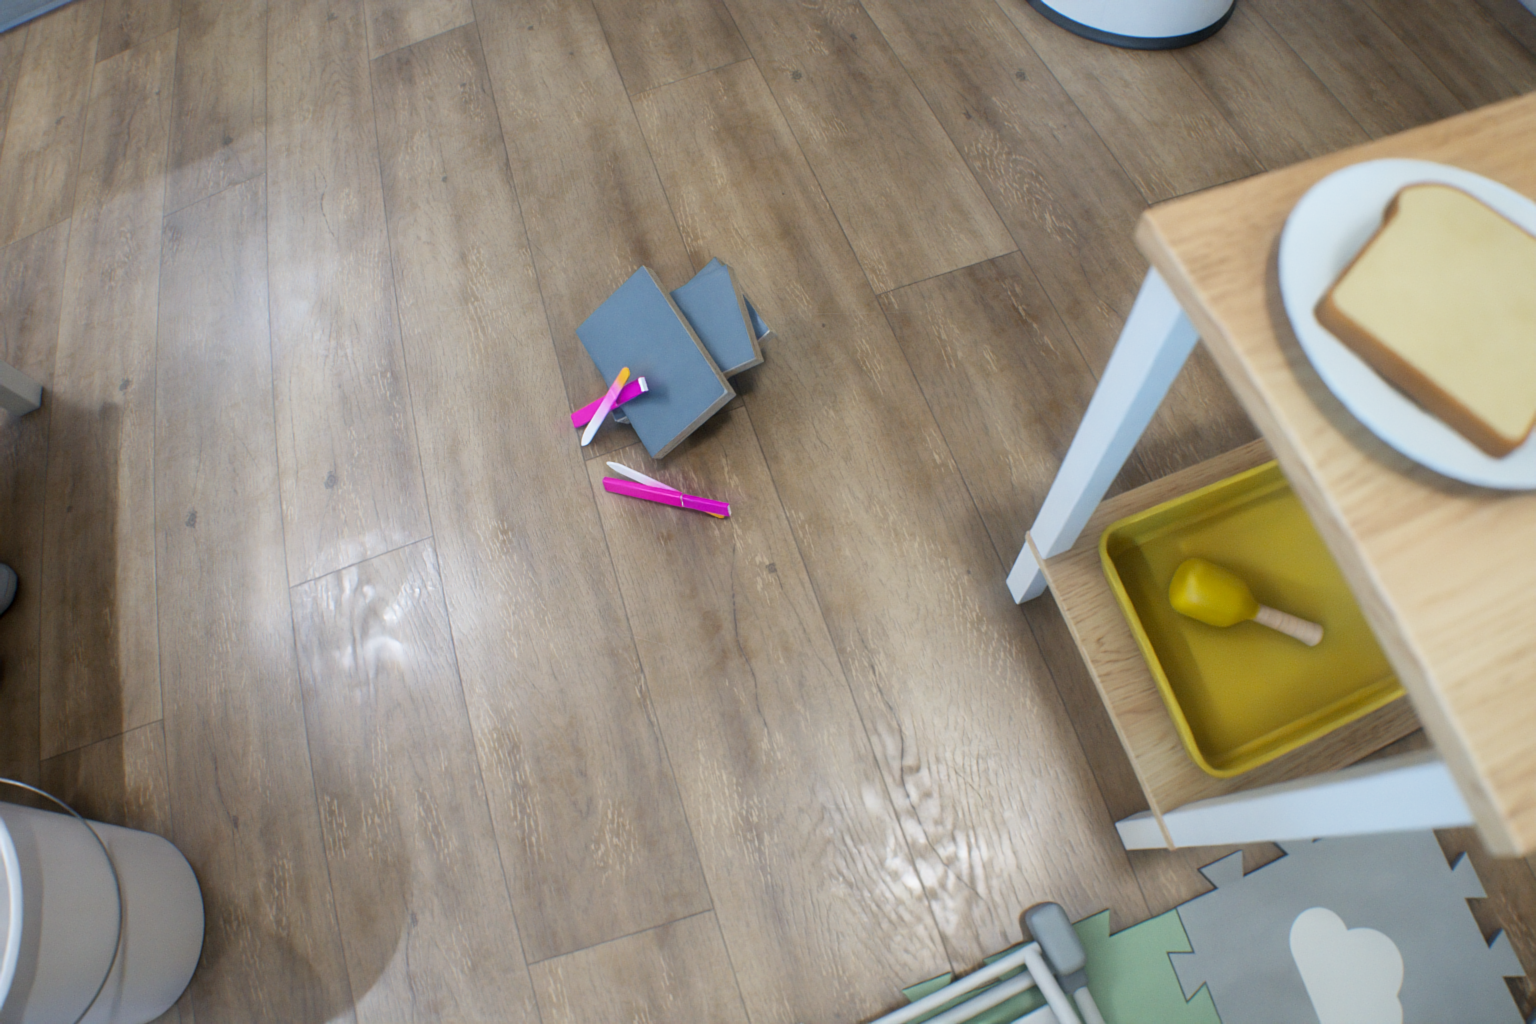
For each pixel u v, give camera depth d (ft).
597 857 2.656
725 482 3.100
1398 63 3.570
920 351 3.217
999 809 2.581
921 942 2.459
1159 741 2.169
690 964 2.505
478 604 3.026
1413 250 1.059
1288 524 2.332
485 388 3.370
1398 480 1.029
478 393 3.365
